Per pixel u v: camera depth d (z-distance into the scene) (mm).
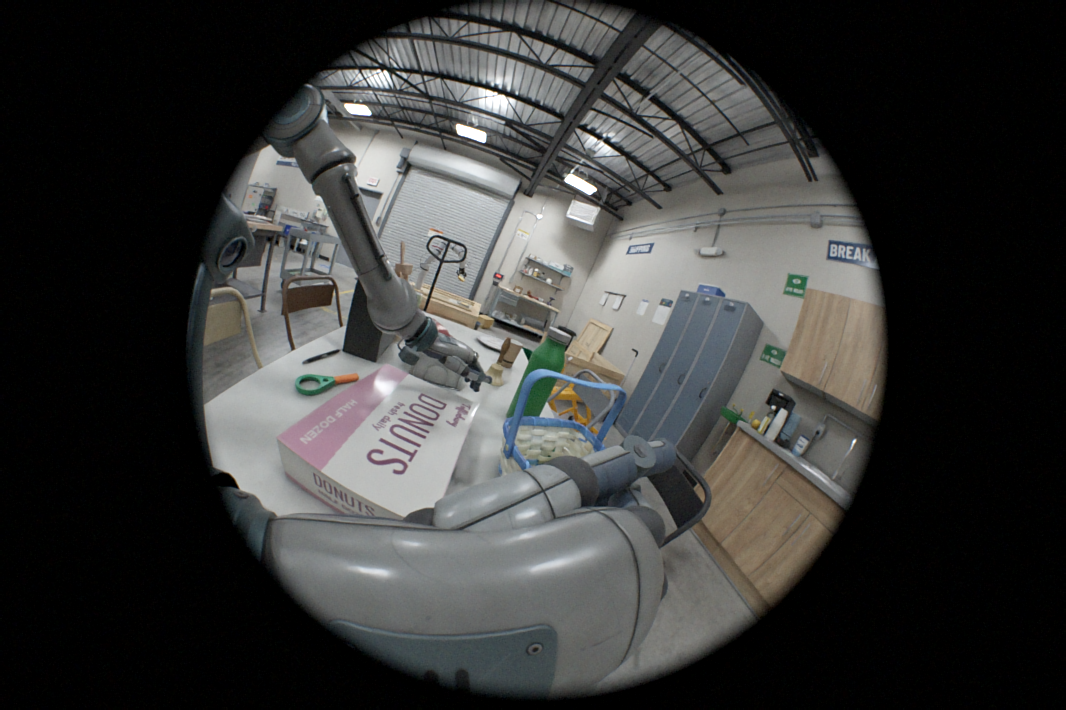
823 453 826
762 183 1715
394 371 438
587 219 4706
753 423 1205
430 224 4892
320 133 140
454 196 4797
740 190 2072
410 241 4913
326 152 159
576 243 5804
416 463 263
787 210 1420
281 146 114
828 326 883
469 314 2458
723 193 2288
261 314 1333
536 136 3687
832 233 932
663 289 3302
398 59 1629
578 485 63
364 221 232
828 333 879
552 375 314
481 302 5799
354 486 183
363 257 253
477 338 1189
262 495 128
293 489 168
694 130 1928
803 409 1115
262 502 121
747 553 765
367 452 235
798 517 587
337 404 273
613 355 4044
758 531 788
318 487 177
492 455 447
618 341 4036
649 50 980
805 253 1255
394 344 705
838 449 714
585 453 433
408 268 750
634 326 3739
